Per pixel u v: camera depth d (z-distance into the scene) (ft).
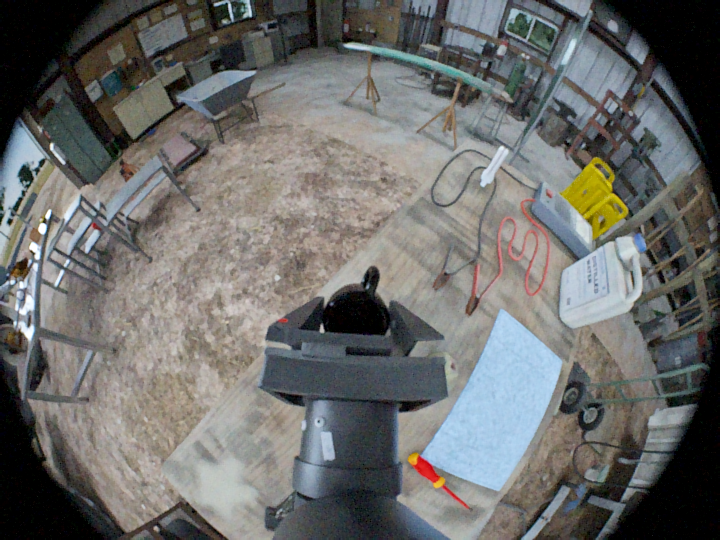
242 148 5.846
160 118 7.519
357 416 0.289
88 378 2.563
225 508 0.730
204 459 0.900
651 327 2.890
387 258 1.556
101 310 3.476
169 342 3.428
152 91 5.852
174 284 3.957
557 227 1.652
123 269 4.036
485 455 0.962
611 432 2.145
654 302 3.854
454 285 1.484
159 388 2.988
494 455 0.953
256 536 0.643
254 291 3.983
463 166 2.038
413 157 5.674
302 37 11.362
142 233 4.512
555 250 1.658
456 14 5.988
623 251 0.788
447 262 1.491
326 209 4.796
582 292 1.145
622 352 3.209
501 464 0.912
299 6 8.774
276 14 8.403
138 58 4.046
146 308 3.671
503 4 3.736
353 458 0.241
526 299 1.445
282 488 0.885
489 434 1.029
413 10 6.749
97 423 2.066
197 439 0.961
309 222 4.644
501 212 1.798
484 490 0.840
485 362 1.244
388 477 0.227
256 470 0.926
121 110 4.961
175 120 7.573
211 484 0.812
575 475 1.902
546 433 2.711
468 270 1.536
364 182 5.172
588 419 2.353
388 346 0.348
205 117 6.673
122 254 4.229
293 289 4.027
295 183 5.128
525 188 1.994
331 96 7.383
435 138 6.209
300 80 8.448
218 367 3.346
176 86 7.669
